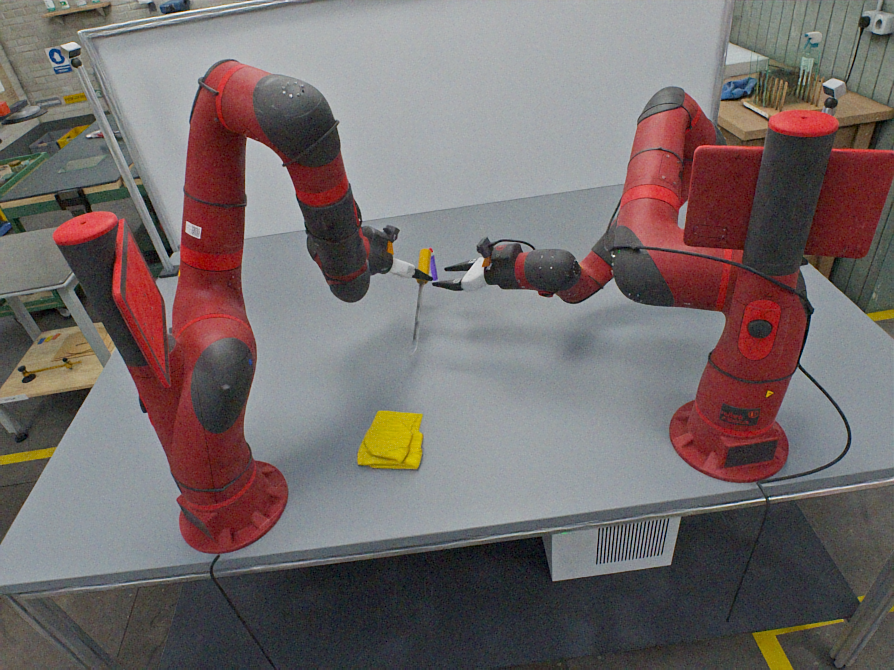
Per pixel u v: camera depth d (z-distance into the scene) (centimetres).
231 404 92.3
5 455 267.7
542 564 168.3
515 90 182.9
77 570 105.3
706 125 121.0
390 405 130.0
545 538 166.4
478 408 125.9
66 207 301.2
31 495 121.5
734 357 94.8
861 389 116.1
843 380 118.7
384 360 142.9
